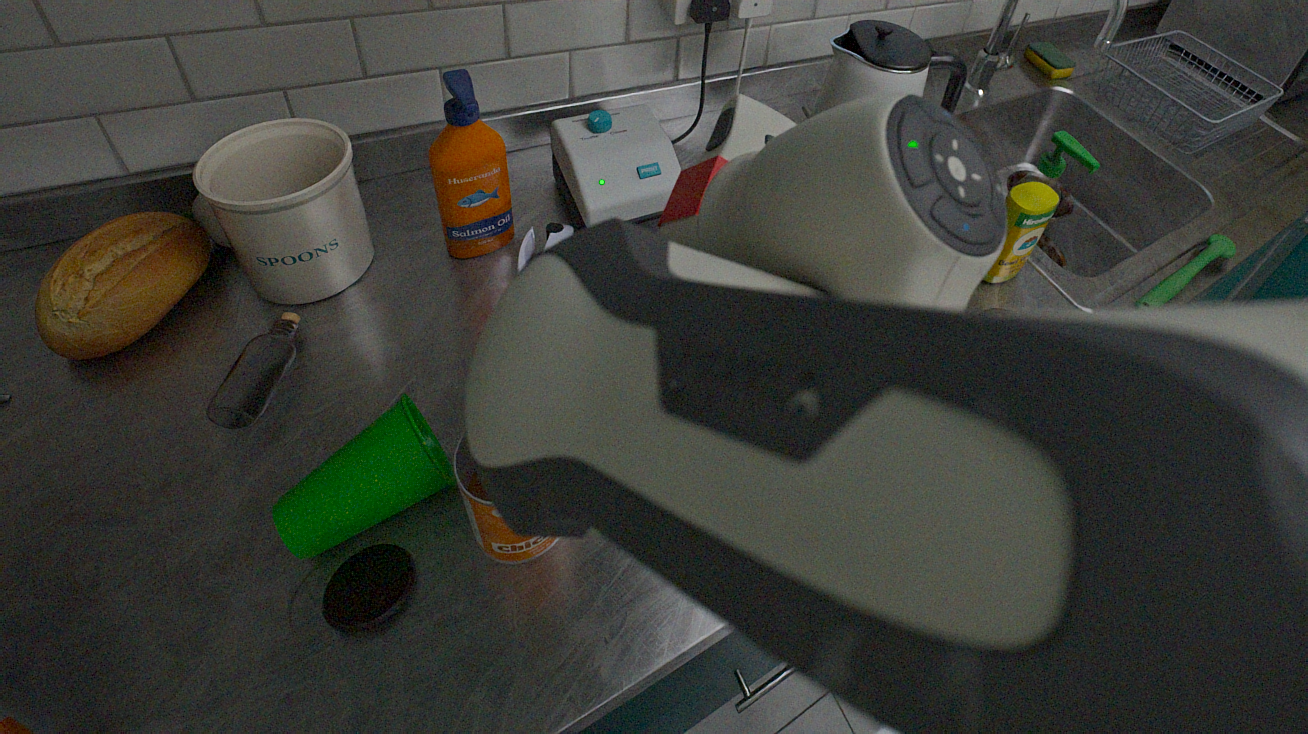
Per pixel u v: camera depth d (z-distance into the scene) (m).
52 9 0.508
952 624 0.080
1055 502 0.079
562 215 0.771
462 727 0.394
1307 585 0.061
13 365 0.500
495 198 0.666
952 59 0.867
